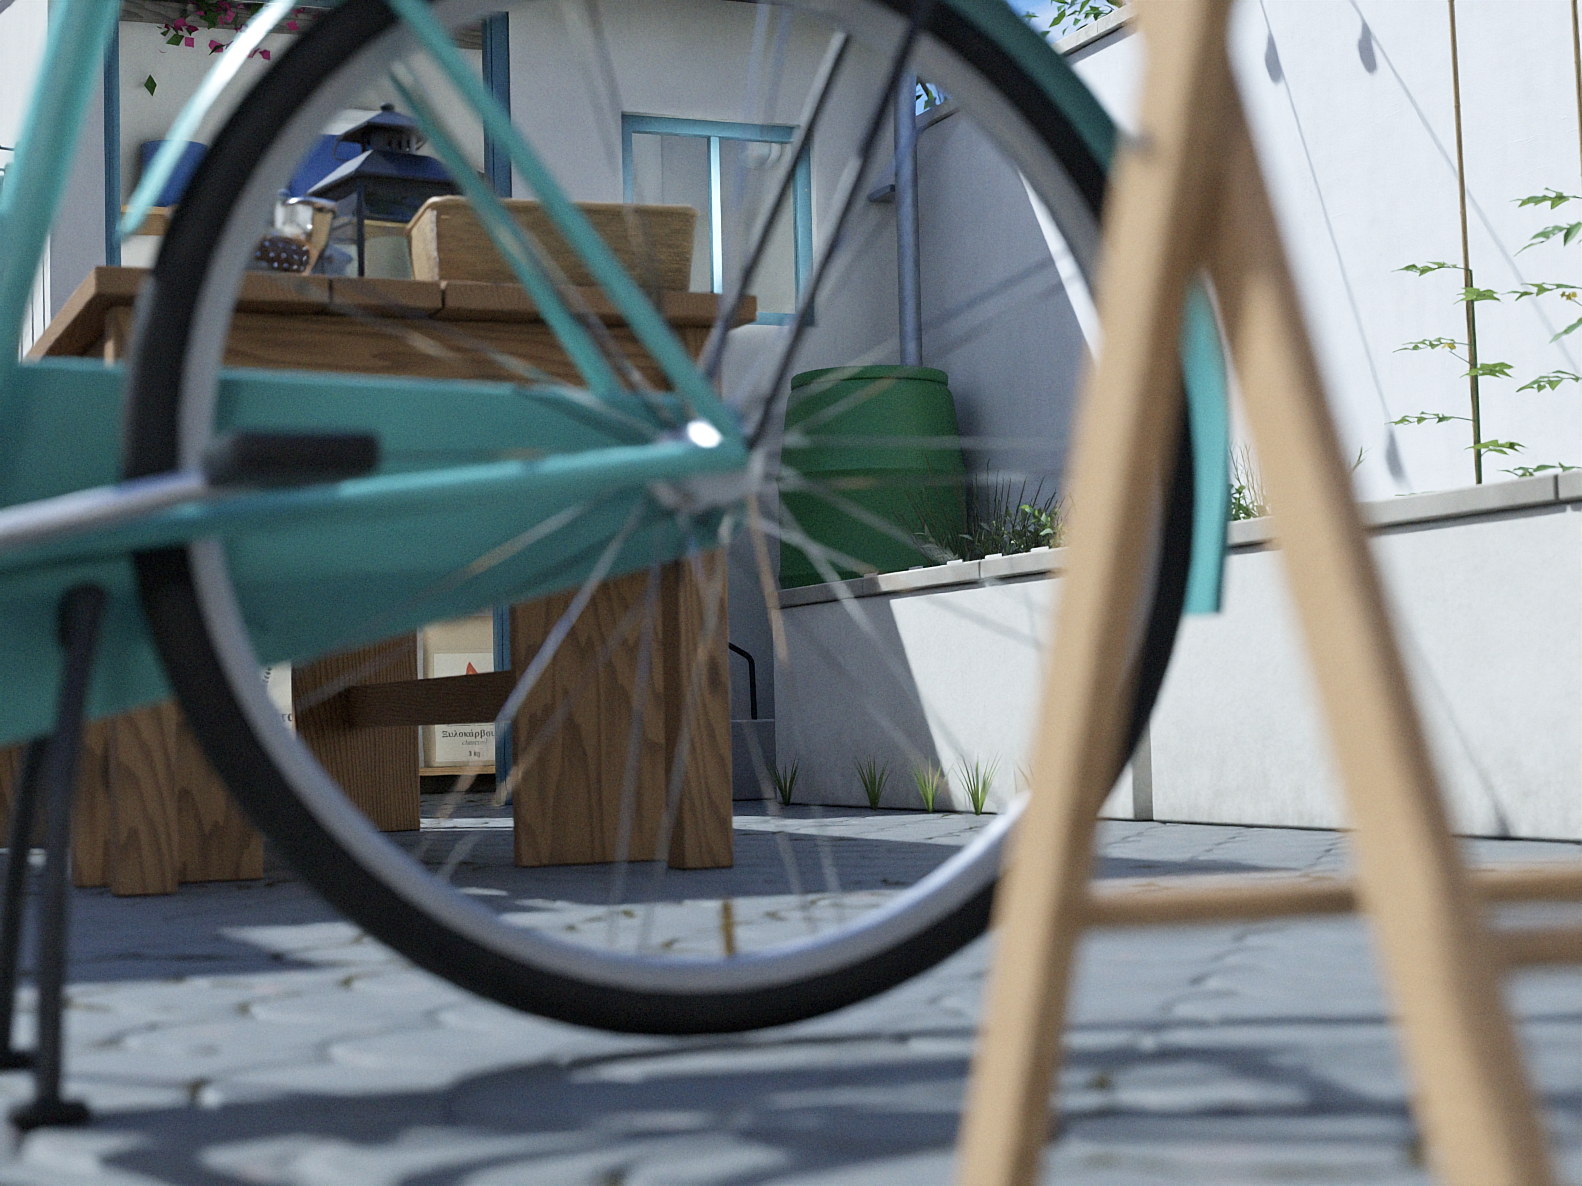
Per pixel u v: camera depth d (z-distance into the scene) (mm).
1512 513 3575
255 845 3371
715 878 3156
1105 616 808
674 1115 1240
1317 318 5294
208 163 1417
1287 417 741
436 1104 1303
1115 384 796
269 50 8036
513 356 3319
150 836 3085
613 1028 1478
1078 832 831
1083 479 815
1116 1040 1482
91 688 1421
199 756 3350
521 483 1423
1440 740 3724
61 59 1386
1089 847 834
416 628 1498
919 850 3719
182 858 3334
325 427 1480
